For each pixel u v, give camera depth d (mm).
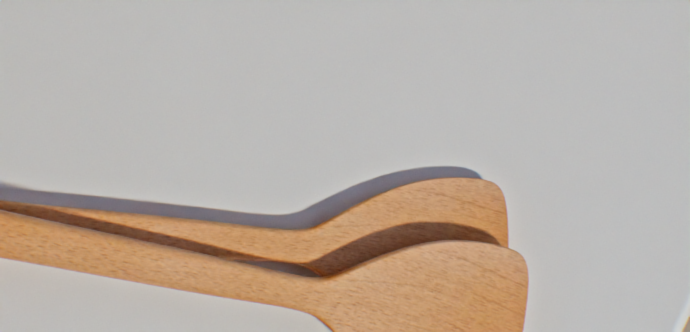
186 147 554
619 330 545
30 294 538
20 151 551
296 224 549
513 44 570
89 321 537
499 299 522
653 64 571
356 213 539
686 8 577
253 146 556
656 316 547
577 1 576
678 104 567
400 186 544
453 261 523
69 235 513
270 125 558
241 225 535
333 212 551
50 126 554
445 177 556
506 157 559
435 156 558
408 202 542
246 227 534
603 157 561
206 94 560
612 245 552
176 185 551
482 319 522
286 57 565
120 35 564
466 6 573
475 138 560
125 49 563
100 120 556
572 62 570
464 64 567
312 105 561
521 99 565
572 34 572
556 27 573
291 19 569
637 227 555
